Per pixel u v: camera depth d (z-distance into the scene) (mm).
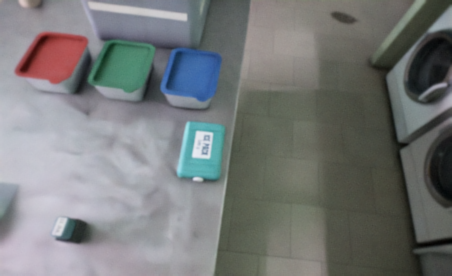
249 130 1862
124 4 807
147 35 905
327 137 1881
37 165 727
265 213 1610
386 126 1959
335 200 1677
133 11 823
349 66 2206
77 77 868
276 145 1824
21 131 769
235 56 957
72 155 747
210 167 723
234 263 1474
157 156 763
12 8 990
